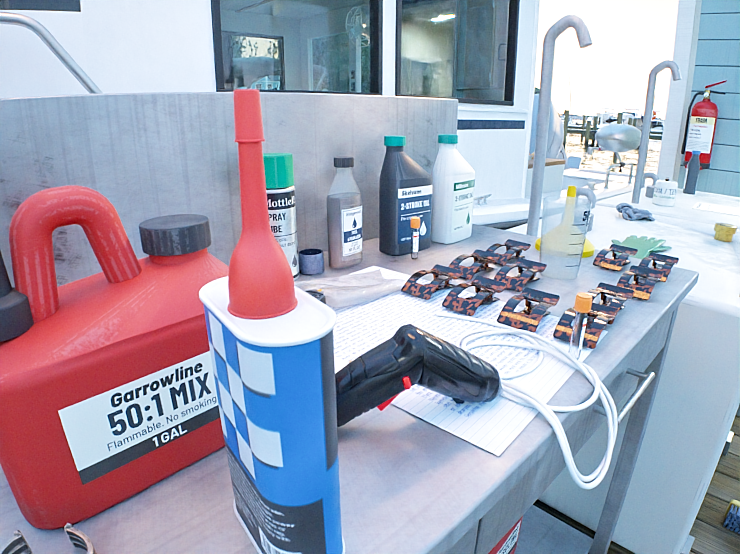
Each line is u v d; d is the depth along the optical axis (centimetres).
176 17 120.1
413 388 46.3
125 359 29.6
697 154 216.9
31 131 53.3
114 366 29.1
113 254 33.1
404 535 29.8
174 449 34.0
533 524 114.2
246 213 22.5
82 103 56.6
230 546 28.7
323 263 80.1
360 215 82.0
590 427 58.2
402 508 32.0
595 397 43.6
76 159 57.9
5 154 51.8
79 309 31.0
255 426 22.8
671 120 266.0
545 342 54.1
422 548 28.8
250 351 21.1
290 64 386.2
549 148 469.5
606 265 81.7
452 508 31.9
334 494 25.5
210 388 35.2
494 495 34.2
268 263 22.8
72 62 93.4
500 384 42.8
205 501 32.3
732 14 227.3
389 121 96.1
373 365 38.3
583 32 104.5
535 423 40.9
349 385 38.1
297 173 83.5
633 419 91.9
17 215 28.3
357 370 38.4
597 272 80.6
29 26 86.0
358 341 55.9
